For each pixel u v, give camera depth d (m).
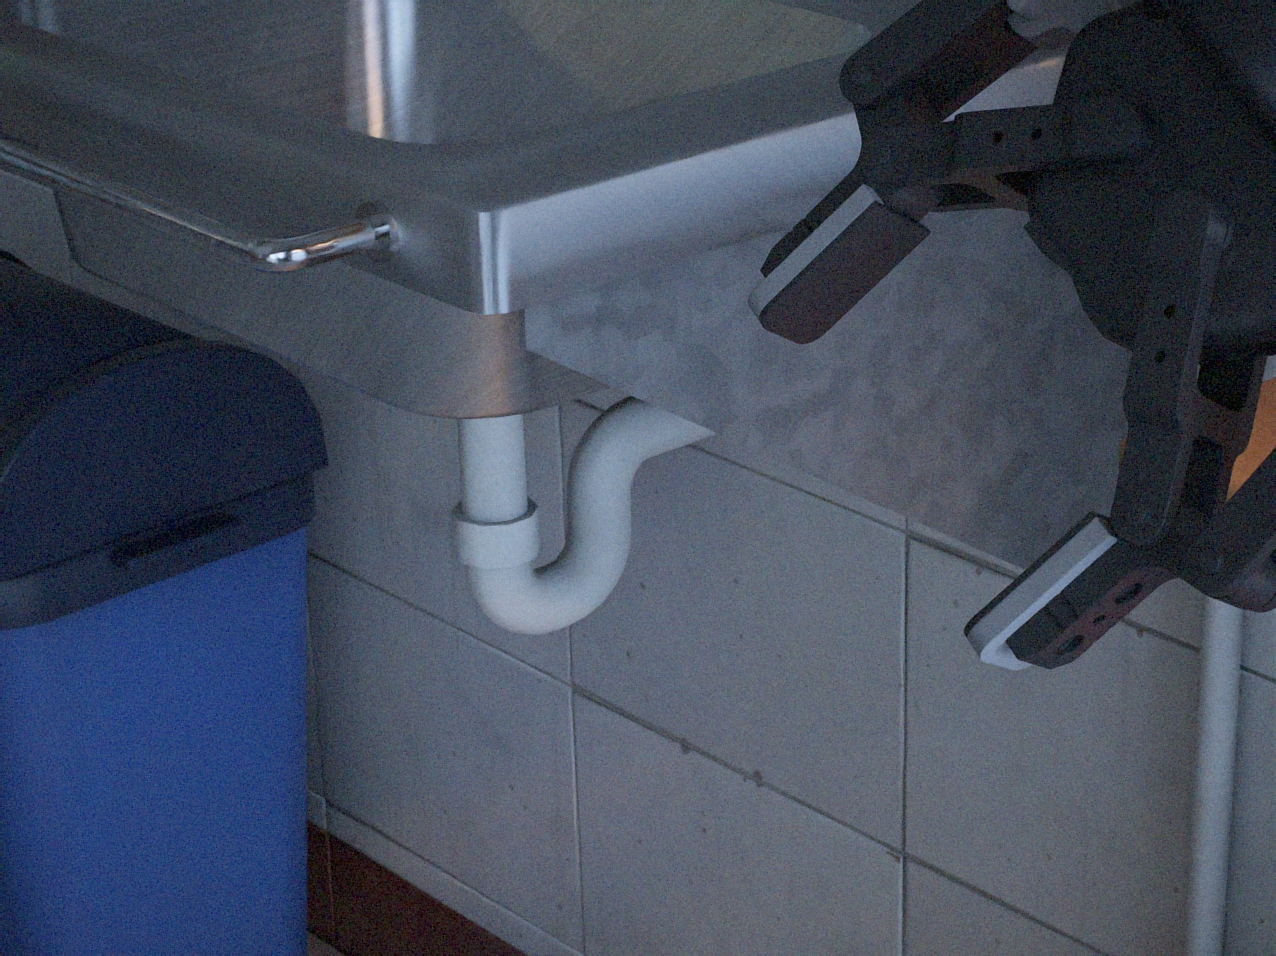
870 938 1.826
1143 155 0.605
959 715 1.709
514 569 1.614
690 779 1.923
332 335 1.394
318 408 2.144
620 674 1.950
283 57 1.682
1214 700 1.519
